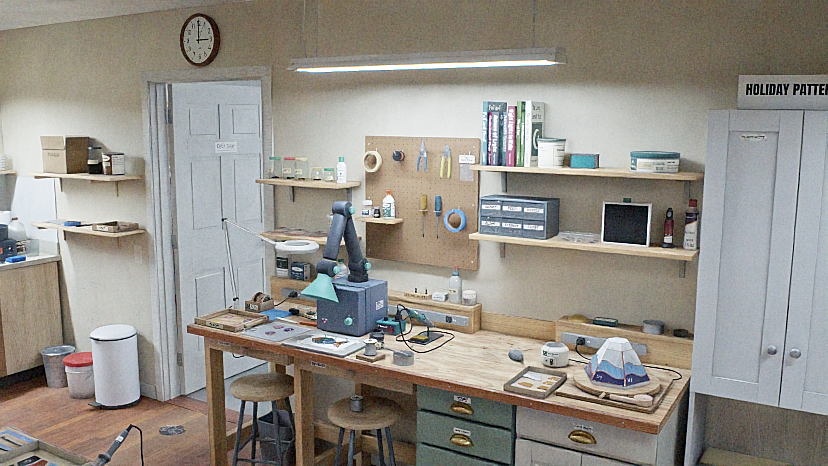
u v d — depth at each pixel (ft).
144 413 14.921
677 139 9.560
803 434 9.134
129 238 15.488
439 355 10.145
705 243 8.460
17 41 16.725
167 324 15.423
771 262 8.117
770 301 8.172
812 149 7.760
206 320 11.433
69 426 14.218
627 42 9.728
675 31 9.396
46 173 15.438
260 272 17.648
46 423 14.332
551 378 9.194
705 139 9.380
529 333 10.959
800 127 7.793
